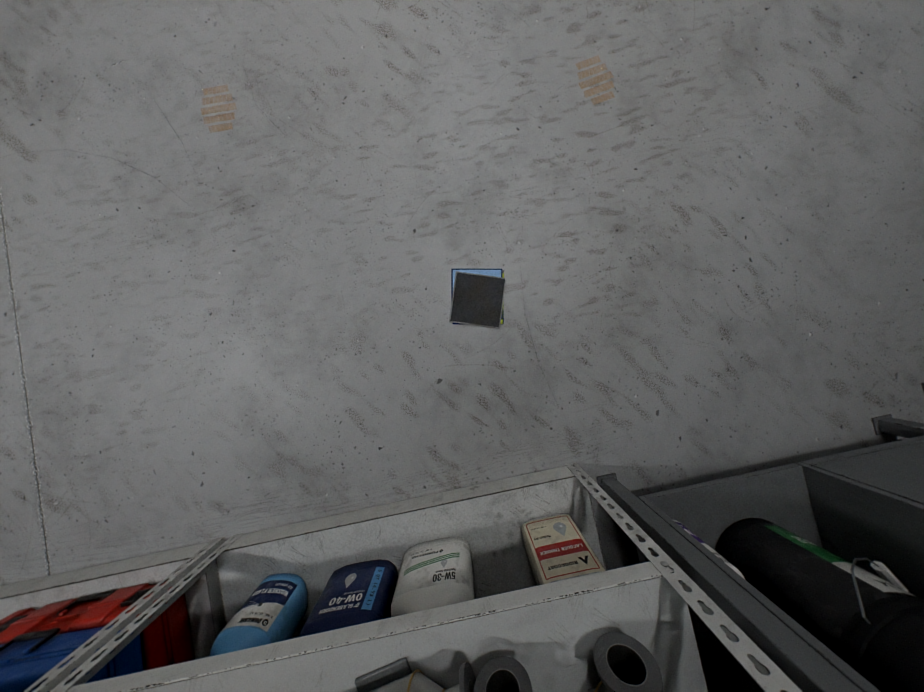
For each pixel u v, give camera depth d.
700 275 0.976
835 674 0.379
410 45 1.015
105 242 0.982
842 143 0.997
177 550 0.916
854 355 0.962
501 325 0.968
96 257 0.980
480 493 0.880
